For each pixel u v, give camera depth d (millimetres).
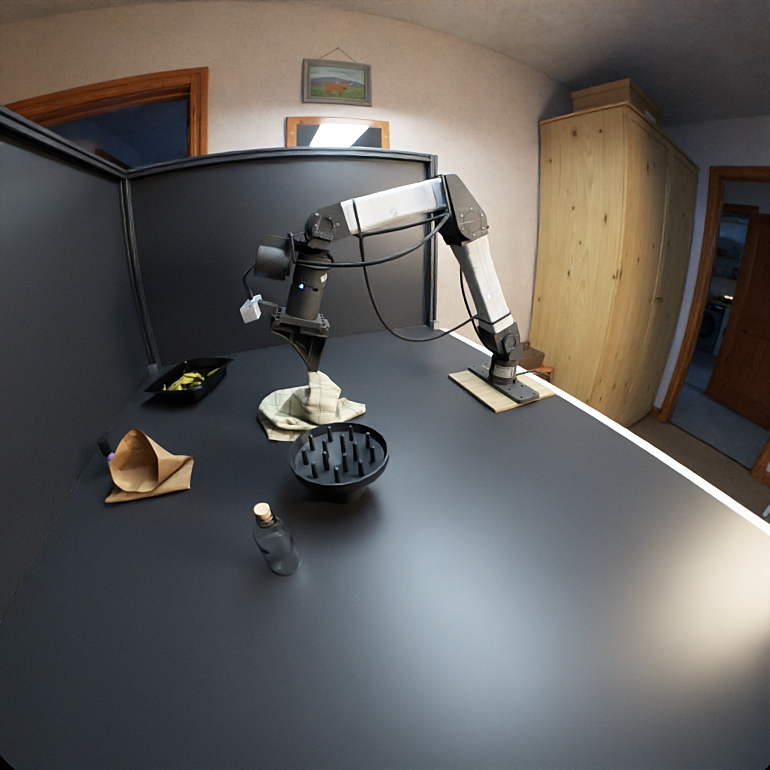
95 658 156
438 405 641
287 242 447
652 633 185
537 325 1794
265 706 163
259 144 966
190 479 426
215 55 718
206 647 203
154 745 110
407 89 1054
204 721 139
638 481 390
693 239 1485
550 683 173
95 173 461
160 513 354
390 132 1128
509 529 350
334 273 984
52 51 437
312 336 519
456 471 458
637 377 1668
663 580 234
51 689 115
